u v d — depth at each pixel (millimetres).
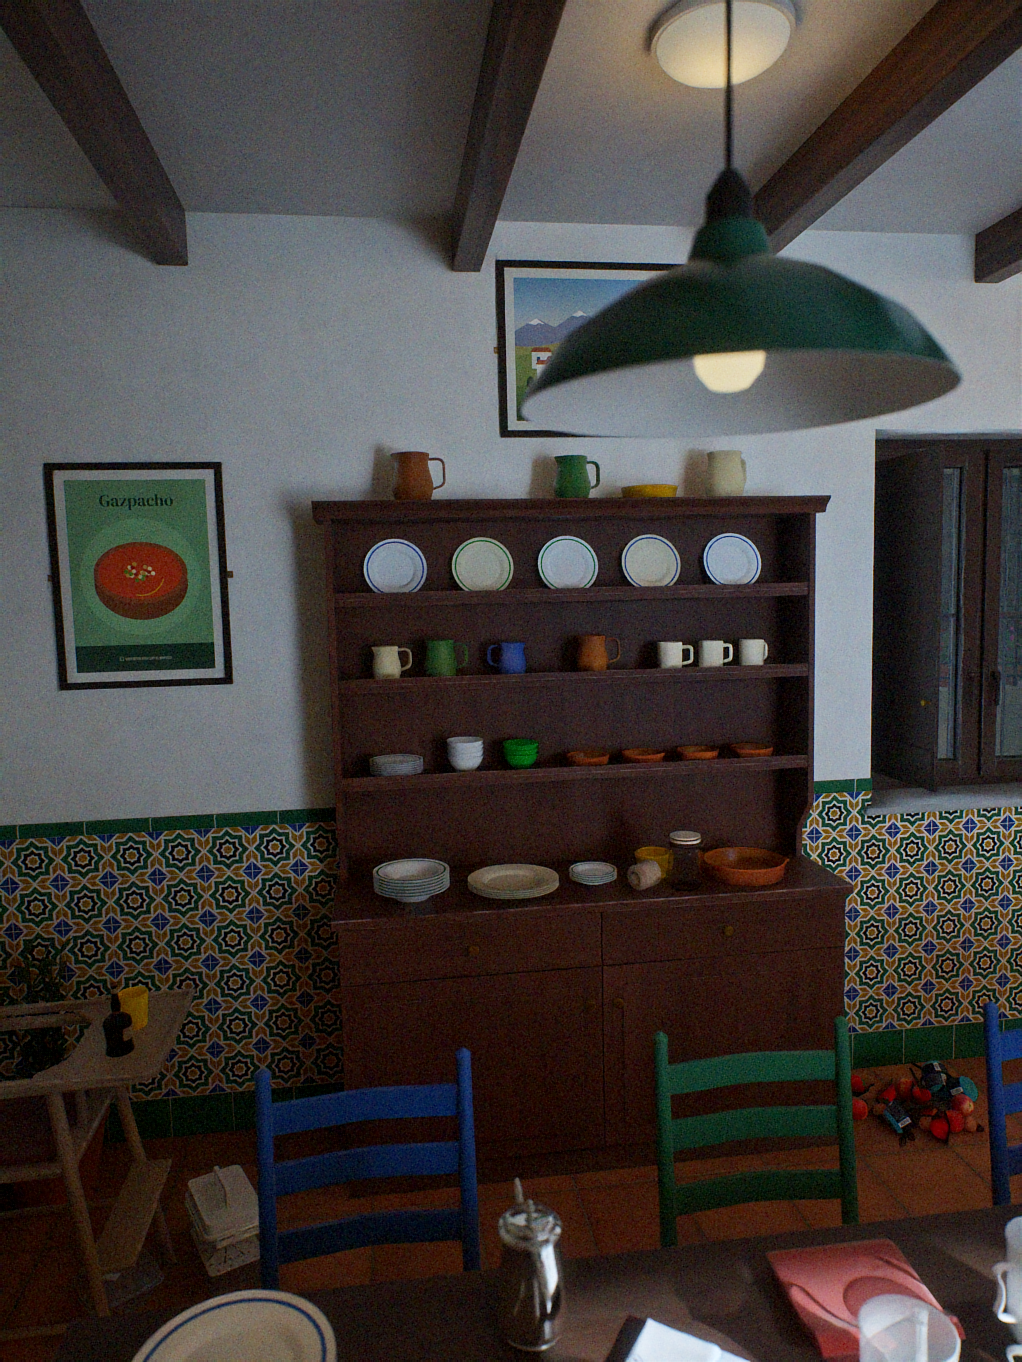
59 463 2860
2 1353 2231
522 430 3045
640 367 964
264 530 2979
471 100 2250
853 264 3163
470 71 2124
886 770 3417
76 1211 2029
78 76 1821
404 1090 1719
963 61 1842
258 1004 3111
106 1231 2178
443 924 2707
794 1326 1303
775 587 2984
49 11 1655
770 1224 2614
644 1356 1237
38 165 2530
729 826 3257
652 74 2155
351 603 2805
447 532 3026
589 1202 2727
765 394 988
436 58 2069
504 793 3134
